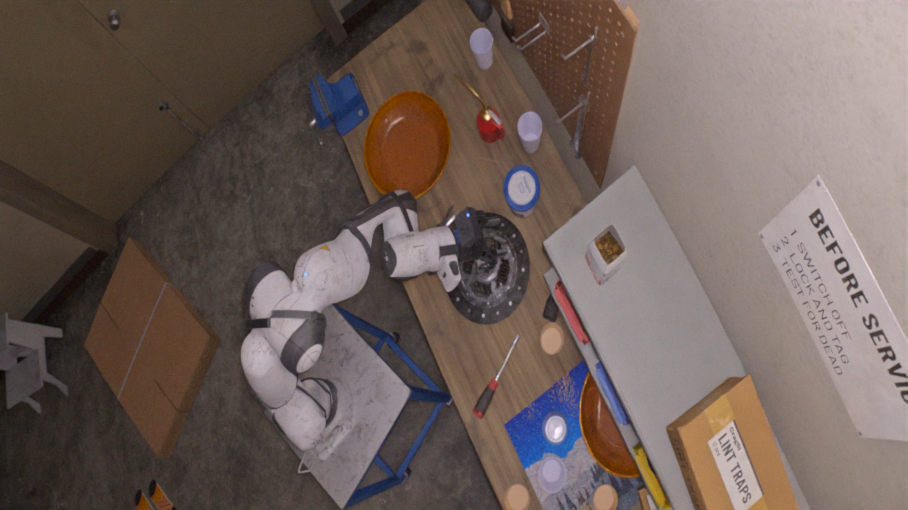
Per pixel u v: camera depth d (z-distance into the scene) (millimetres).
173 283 2829
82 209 2722
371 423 1594
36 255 2557
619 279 1029
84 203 2738
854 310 518
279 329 1032
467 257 1348
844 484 671
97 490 2595
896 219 405
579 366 1488
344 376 1649
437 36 1864
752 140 622
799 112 503
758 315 793
